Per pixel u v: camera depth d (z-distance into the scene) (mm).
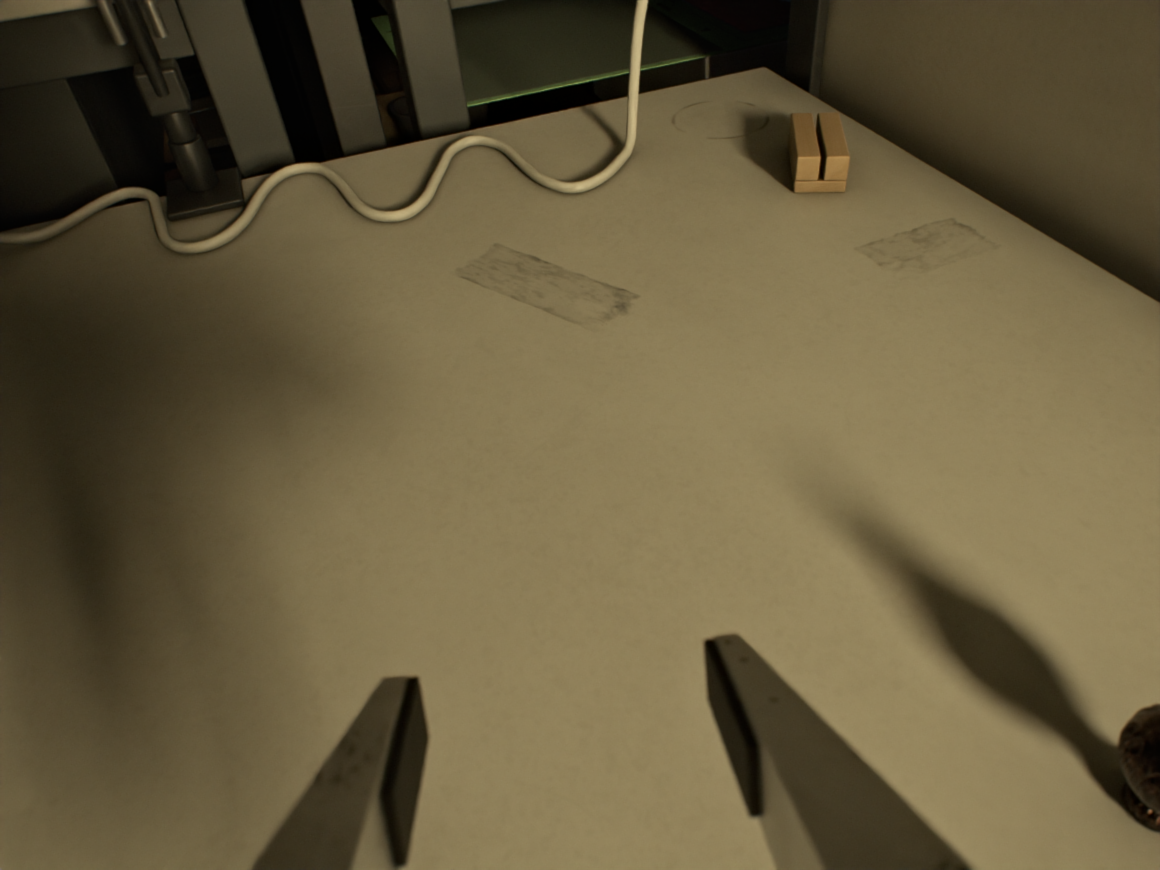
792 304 442
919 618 295
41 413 413
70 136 660
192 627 312
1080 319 417
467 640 300
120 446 391
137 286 498
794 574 312
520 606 310
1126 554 310
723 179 553
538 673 288
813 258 474
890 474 347
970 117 528
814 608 301
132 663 302
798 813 108
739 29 872
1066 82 456
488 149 612
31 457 389
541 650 295
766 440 367
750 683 140
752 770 128
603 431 378
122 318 473
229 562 334
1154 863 232
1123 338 403
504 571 322
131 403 415
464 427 386
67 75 602
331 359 431
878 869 97
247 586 325
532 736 271
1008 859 235
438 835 250
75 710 289
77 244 543
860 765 116
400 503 352
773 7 919
